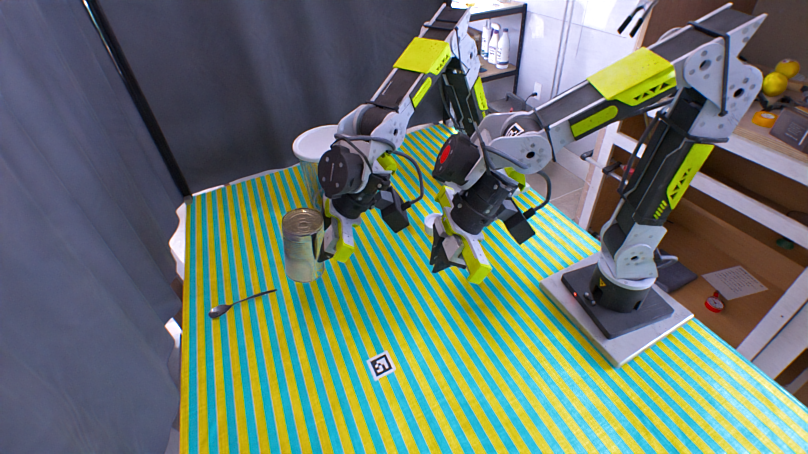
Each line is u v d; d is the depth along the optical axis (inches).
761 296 59.75
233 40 35.67
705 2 49.67
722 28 15.65
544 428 21.20
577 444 20.46
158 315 27.45
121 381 18.92
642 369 23.51
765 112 41.34
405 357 25.16
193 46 35.02
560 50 92.52
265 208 38.96
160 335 25.29
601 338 24.62
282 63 39.26
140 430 19.52
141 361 20.51
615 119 17.33
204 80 36.91
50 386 14.24
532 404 22.28
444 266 23.56
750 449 19.67
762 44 55.88
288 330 27.28
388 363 24.87
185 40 34.48
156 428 20.83
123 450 17.35
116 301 21.46
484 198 20.53
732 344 53.72
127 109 33.28
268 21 36.59
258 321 28.03
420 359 24.98
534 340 25.57
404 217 24.76
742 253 64.66
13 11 19.47
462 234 21.52
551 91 94.03
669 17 48.10
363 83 44.32
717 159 64.15
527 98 104.12
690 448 19.94
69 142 20.63
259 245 34.59
